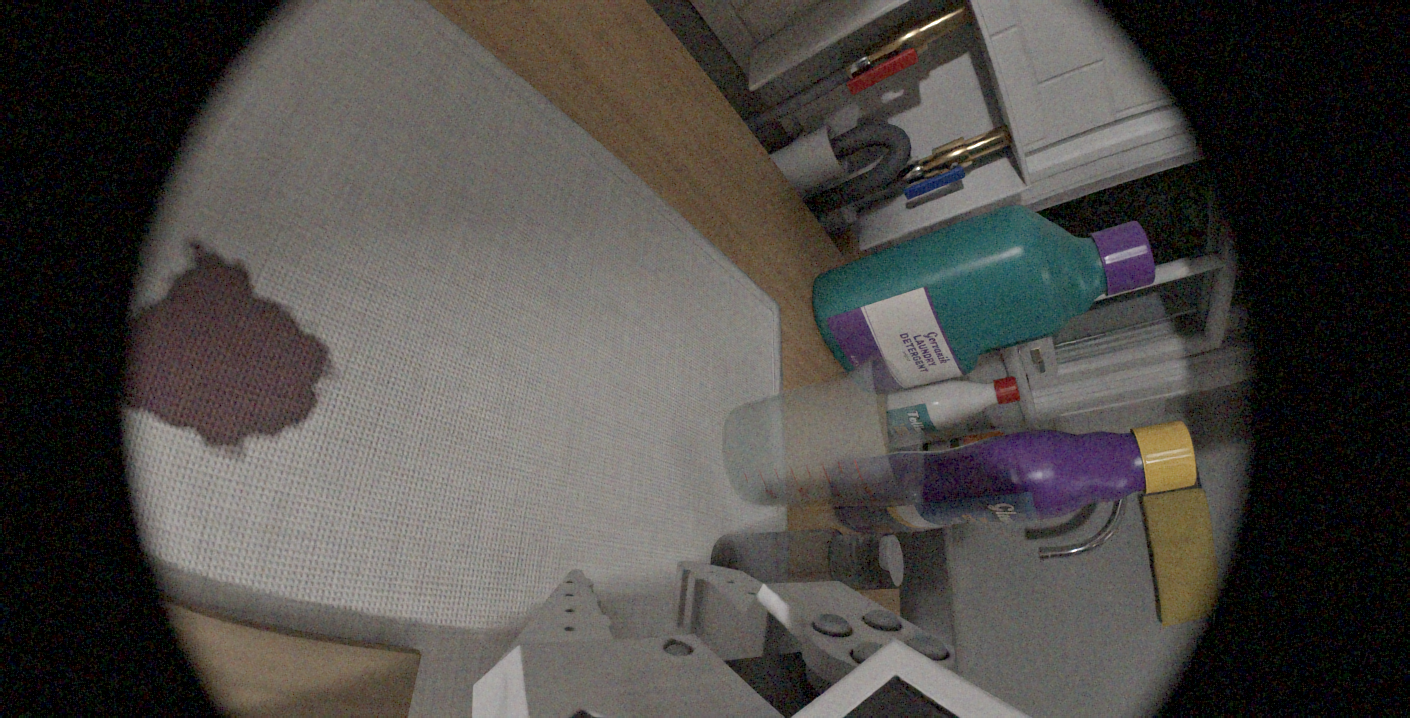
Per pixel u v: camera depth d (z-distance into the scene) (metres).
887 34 0.405
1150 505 0.971
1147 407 1.035
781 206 0.485
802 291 0.479
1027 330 0.419
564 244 0.243
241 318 0.131
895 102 0.496
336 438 0.147
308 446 0.140
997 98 0.460
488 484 0.185
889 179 0.511
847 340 0.479
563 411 0.221
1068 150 0.512
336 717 0.121
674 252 0.318
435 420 0.174
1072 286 0.384
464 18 0.220
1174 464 0.295
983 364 0.933
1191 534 0.894
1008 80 0.458
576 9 0.293
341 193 0.162
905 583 1.231
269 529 0.127
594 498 0.224
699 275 0.336
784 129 0.557
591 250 0.257
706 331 0.327
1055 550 0.844
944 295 0.415
